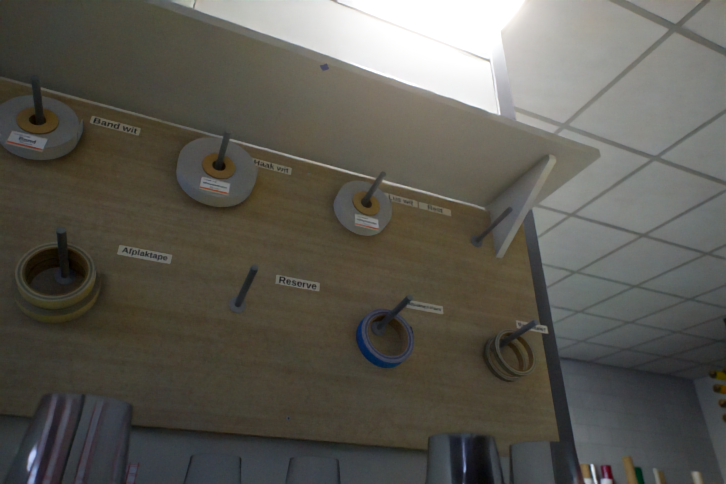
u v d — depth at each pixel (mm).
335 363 902
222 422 785
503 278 1154
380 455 882
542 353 1098
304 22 1329
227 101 964
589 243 3416
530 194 1107
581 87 2225
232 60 879
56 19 815
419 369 962
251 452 804
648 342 5138
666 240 3360
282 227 988
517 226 1144
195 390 791
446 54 1514
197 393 790
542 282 1226
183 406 774
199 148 947
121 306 805
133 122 966
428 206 1166
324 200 1058
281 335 887
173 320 827
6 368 708
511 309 1121
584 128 2450
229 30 827
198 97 957
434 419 927
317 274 971
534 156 1086
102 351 765
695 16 1910
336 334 929
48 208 831
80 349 755
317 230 1017
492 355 1044
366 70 912
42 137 829
